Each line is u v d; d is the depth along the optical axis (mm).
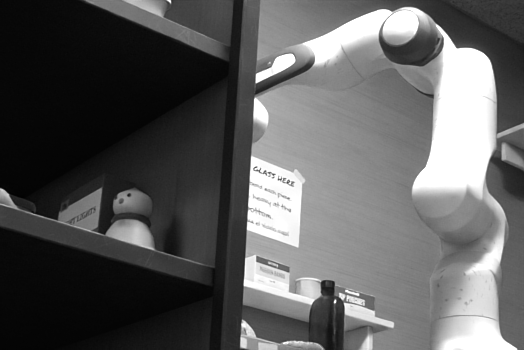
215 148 1568
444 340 1606
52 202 1985
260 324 2748
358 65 1924
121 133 1803
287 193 2939
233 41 1565
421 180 1650
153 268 1374
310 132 3066
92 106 1713
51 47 1540
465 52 1790
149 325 1577
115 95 1673
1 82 1648
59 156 1904
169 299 1489
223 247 1431
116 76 1615
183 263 1407
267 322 2765
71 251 1317
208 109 1617
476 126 1727
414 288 3167
